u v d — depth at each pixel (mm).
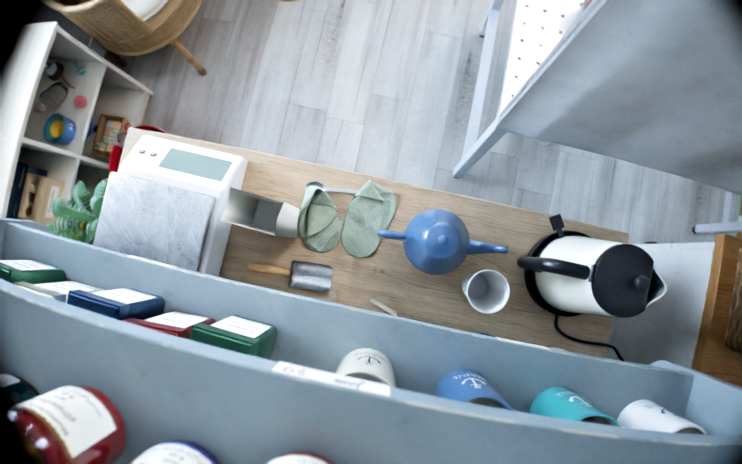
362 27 1659
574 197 1637
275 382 222
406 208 778
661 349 903
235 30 1655
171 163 709
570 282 620
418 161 1638
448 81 1652
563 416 410
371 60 1653
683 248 915
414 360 490
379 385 237
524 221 778
